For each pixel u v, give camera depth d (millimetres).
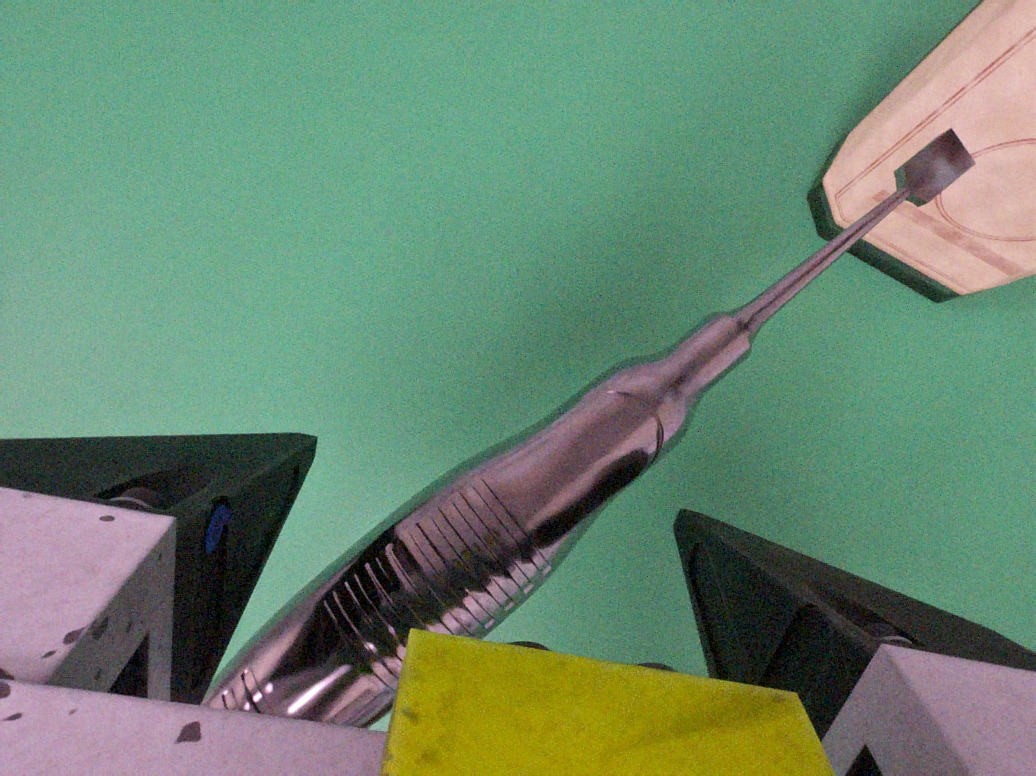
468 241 300
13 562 55
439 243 300
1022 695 71
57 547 57
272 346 294
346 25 310
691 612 286
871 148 250
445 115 306
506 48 310
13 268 295
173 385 291
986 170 215
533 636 284
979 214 234
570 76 309
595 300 299
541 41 311
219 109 304
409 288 298
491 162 304
